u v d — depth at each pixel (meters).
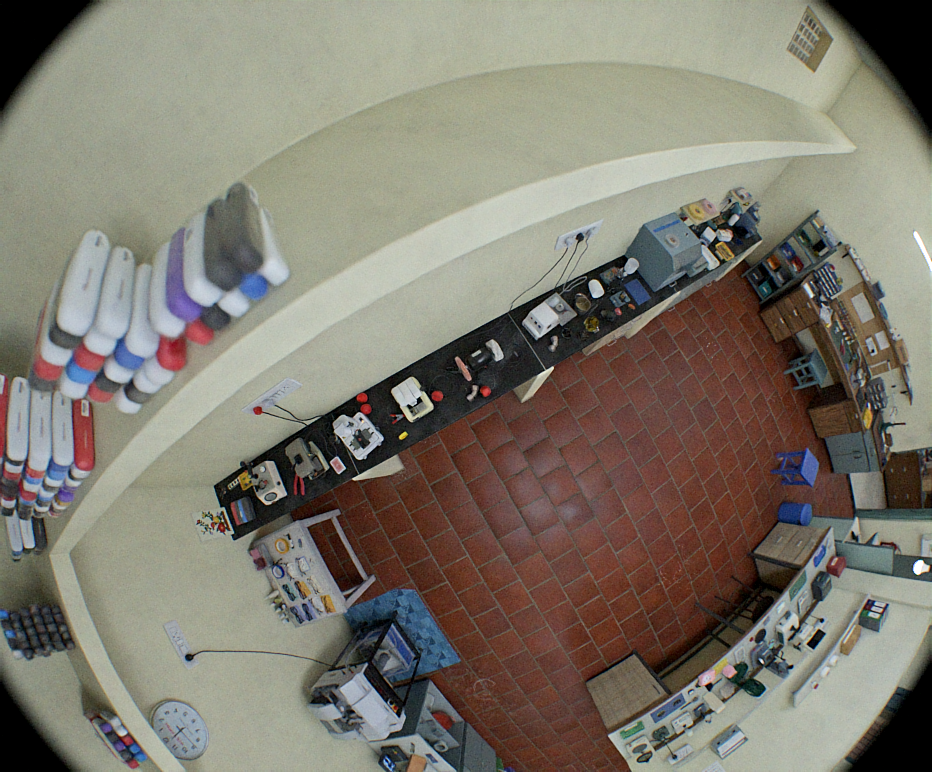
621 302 1.745
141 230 0.349
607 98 0.396
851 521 1.152
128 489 1.020
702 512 2.157
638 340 2.528
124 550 0.819
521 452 2.418
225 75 0.221
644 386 2.440
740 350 2.420
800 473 1.700
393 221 0.345
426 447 2.484
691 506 2.183
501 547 2.275
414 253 0.372
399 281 0.410
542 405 2.481
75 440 0.281
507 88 0.412
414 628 2.165
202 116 0.260
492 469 2.410
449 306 1.399
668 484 2.249
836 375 1.858
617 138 0.363
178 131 0.252
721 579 1.981
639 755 1.023
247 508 1.630
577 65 0.440
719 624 1.863
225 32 0.149
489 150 0.365
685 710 1.107
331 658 1.721
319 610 1.638
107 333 0.198
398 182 0.362
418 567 2.285
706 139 0.365
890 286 0.811
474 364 1.565
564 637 2.051
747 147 0.388
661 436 2.339
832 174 0.921
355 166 0.380
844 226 1.099
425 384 1.755
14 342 0.195
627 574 2.123
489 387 1.723
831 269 1.450
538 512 2.309
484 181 0.350
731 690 1.021
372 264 0.351
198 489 1.574
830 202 1.123
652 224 1.507
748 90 0.462
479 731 1.858
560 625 2.081
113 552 0.748
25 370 0.258
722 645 1.600
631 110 0.385
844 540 1.100
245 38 0.180
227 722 0.676
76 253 0.144
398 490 2.428
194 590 1.112
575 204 0.424
